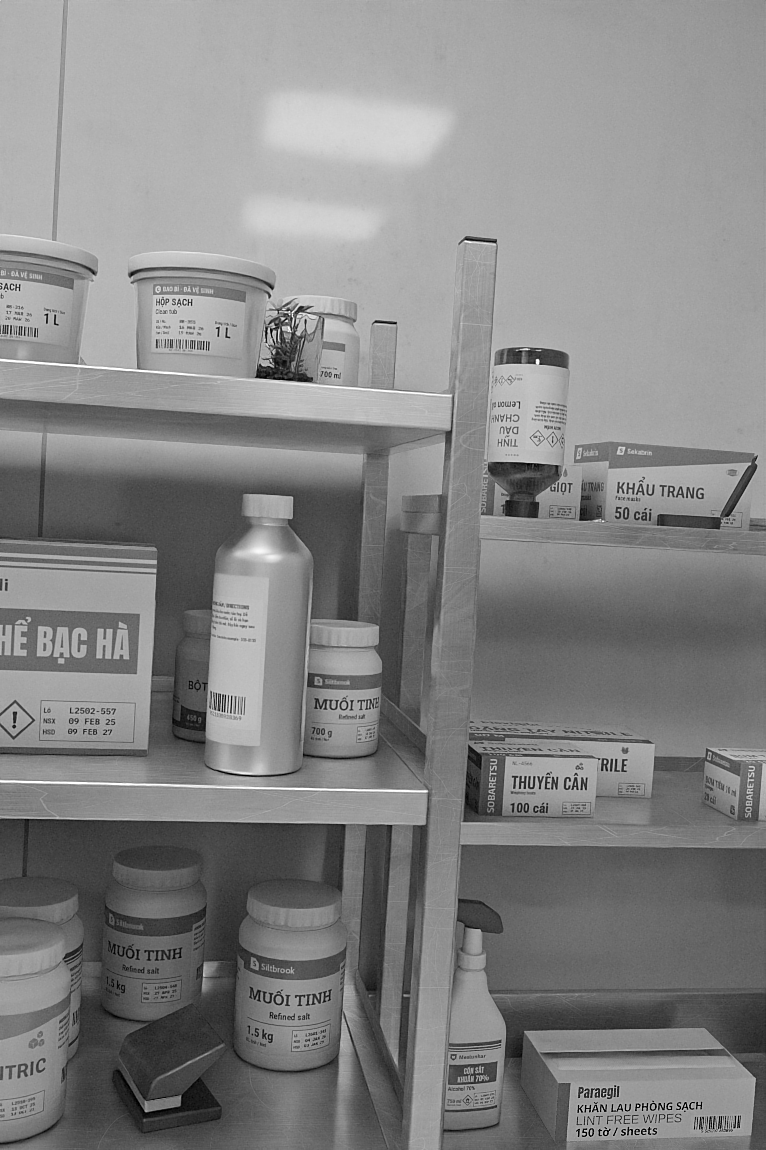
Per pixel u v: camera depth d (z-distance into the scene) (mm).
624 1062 1446
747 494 1437
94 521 1519
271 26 1521
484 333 1018
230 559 1041
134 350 1516
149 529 1531
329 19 1532
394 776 1078
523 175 1585
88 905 1545
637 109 1606
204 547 1544
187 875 1383
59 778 993
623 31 1597
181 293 1016
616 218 1610
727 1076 1429
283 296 1543
